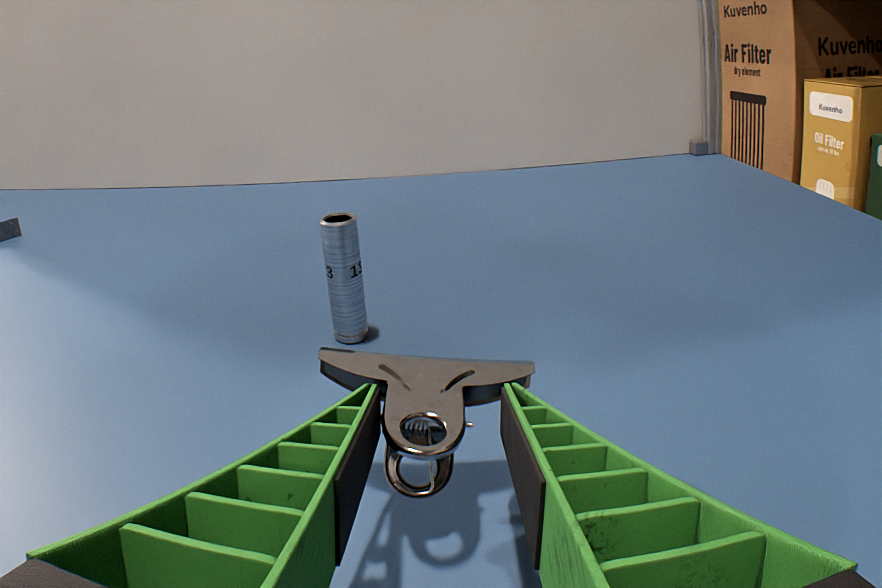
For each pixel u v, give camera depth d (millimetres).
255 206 555
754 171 448
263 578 51
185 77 661
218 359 251
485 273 329
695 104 557
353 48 619
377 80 620
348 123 633
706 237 321
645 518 56
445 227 430
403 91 616
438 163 621
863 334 163
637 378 191
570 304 270
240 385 226
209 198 607
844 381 141
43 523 129
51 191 712
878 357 143
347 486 88
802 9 575
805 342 176
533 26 580
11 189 746
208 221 510
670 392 176
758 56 681
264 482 81
